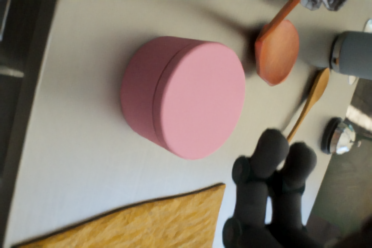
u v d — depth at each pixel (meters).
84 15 0.206
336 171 1.786
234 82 0.257
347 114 3.465
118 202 0.280
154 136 0.232
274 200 0.136
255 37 0.353
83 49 0.213
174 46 0.226
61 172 0.230
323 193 1.823
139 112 0.230
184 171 0.335
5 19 0.333
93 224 0.261
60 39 0.200
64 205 0.240
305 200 0.668
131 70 0.236
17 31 0.292
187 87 0.219
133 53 0.243
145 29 0.244
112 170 0.264
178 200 0.335
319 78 0.489
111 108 0.245
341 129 0.606
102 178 0.259
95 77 0.226
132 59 0.241
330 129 0.612
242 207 0.129
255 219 0.127
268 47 0.363
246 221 0.127
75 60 0.211
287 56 0.381
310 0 0.382
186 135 0.234
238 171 0.137
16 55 0.284
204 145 0.254
